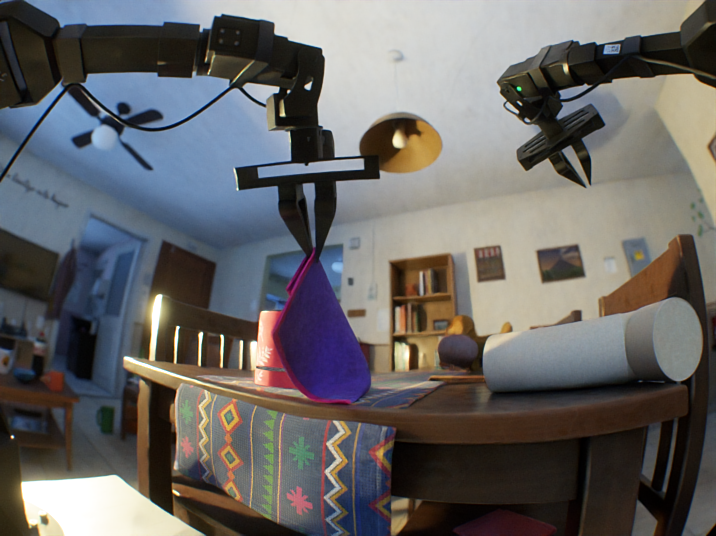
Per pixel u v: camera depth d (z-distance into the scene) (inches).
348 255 126.21
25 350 53.59
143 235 120.86
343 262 126.00
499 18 43.15
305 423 10.06
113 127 57.35
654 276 12.43
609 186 87.15
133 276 117.62
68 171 83.63
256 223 133.69
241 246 159.96
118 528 6.00
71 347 113.96
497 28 45.43
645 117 56.42
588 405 6.60
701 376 7.02
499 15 42.52
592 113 11.93
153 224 127.23
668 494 6.01
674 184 73.59
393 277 104.40
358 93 65.64
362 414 9.49
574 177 15.02
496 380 12.21
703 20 2.96
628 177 83.49
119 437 54.32
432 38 50.07
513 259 96.05
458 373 36.73
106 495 7.91
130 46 6.00
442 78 59.86
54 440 29.29
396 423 8.89
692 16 3.37
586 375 9.19
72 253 84.92
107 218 102.94
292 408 10.66
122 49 5.94
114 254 156.00
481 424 7.78
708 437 32.08
